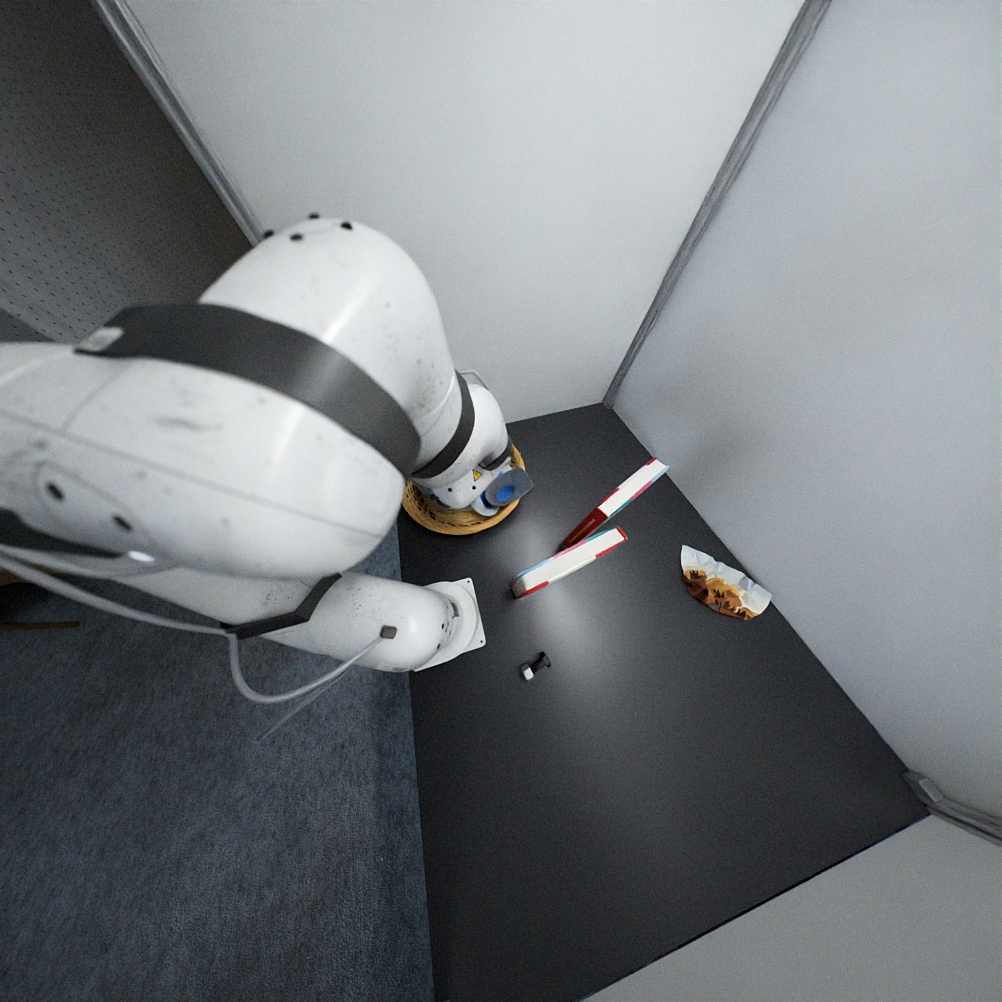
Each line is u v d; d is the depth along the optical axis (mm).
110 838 821
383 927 717
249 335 58
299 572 67
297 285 66
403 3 202
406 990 665
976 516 241
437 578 478
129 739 950
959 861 264
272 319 61
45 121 760
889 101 231
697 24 246
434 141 264
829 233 282
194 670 1062
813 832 303
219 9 187
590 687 384
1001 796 267
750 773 331
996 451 225
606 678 389
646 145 308
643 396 599
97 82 934
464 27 217
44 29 813
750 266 353
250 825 827
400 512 558
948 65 205
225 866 783
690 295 440
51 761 924
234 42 198
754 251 345
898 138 231
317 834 812
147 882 771
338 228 80
